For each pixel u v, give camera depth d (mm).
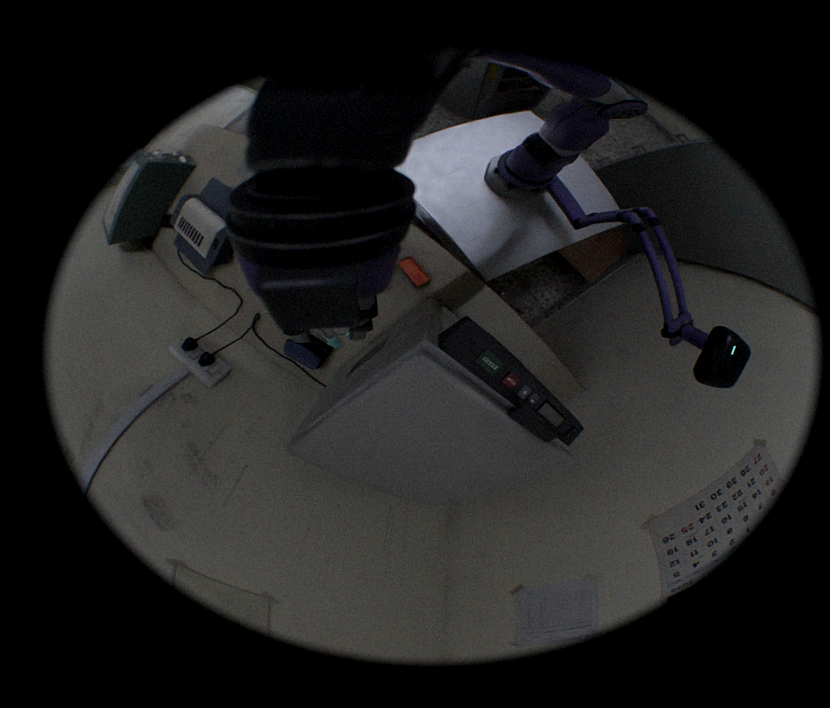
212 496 245
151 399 258
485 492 449
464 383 272
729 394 266
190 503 190
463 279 507
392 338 438
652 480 315
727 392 275
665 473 301
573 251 855
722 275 399
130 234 204
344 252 59
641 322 693
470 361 304
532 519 457
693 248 489
